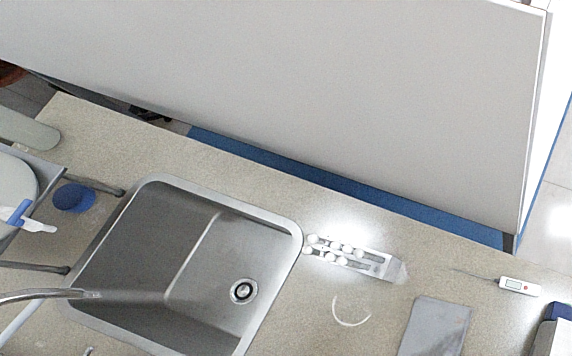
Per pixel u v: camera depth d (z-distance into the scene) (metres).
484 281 0.738
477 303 0.726
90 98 1.192
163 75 0.624
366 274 0.739
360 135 0.569
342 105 0.482
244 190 0.785
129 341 0.695
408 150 0.558
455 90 0.354
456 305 0.722
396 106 0.430
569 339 0.459
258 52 0.421
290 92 0.501
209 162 0.802
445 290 0.732
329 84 0.436
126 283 0.822
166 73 0.608
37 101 1.685
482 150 0.465
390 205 1.487
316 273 0.738
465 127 0.421
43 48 0.724
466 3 0.247
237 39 0.409
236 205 0.773
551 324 0.542
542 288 0.735
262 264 0.943
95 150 0.807
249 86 0.533
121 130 0.821
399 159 0.615
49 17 0.548
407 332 0.694
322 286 0.731
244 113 0.672
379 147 0.592
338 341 0.703
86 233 0.755
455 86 0.347
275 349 0.697
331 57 0.375
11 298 0.472
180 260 0.927
